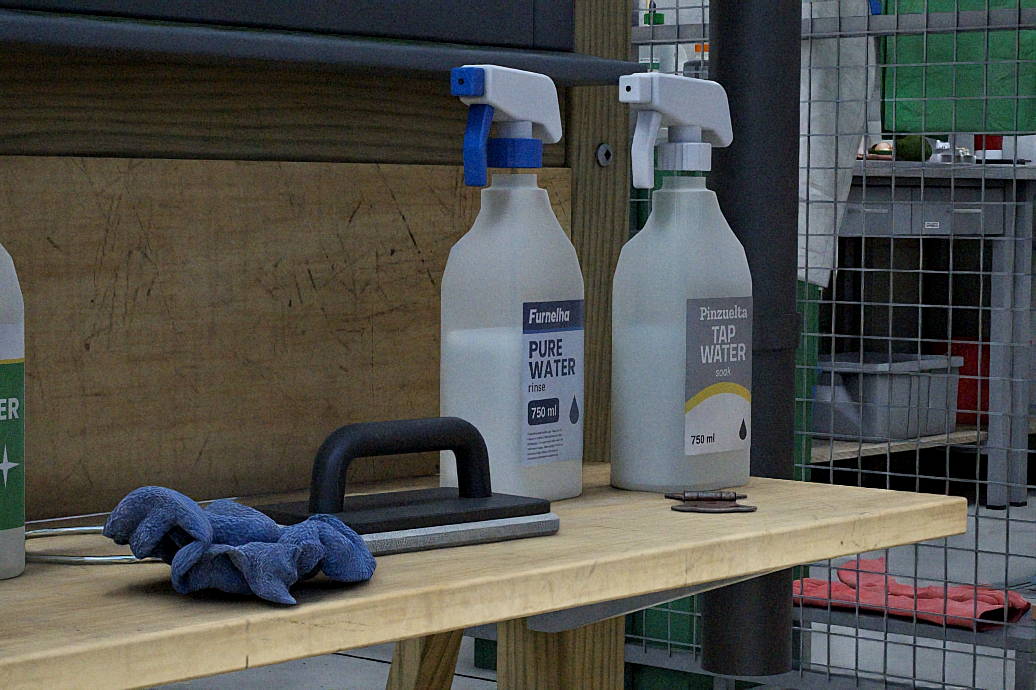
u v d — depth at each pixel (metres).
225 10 1.531
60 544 1.348
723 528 1.435
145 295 1.498
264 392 1.577
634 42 3.969
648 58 4.222
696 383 1.600
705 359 1.606
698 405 1.603
